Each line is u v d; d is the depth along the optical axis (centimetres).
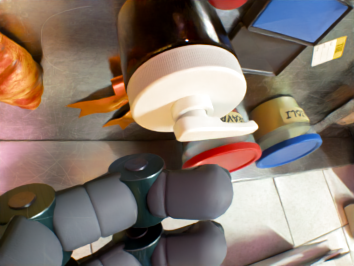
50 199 5.7
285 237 54.0
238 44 30.2
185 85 18.6
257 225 52.5
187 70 17.3
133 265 6.6
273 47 31.8
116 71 30.4
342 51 35.9
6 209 5.4
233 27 27.9
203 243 6.7
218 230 7.2
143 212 6.8
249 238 50.3
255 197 55.6
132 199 6.4
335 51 35.5
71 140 42.6
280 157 45.6
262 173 56.9
